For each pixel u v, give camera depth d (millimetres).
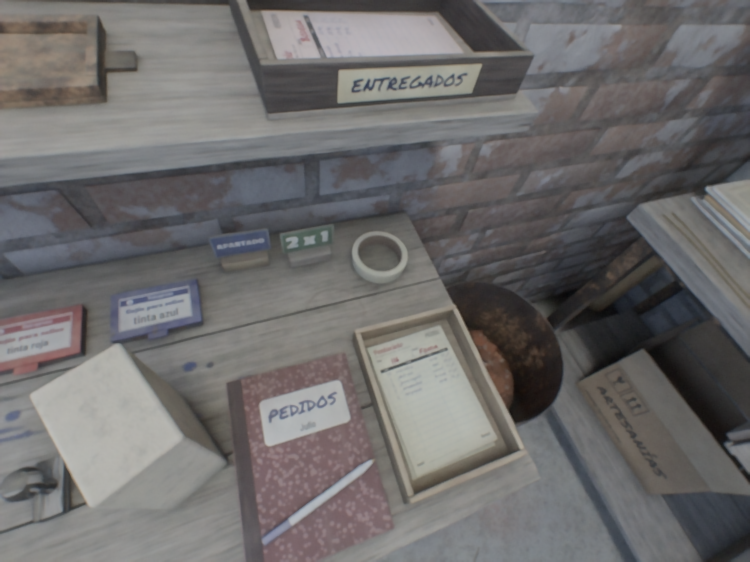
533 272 1281
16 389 445
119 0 323
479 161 674
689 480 961
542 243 1098
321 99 266
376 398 469
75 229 496
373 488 430
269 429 446
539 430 1310
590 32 524
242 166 508
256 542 386
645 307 1436
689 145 914
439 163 640
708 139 923
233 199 548
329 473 431
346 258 628
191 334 515
